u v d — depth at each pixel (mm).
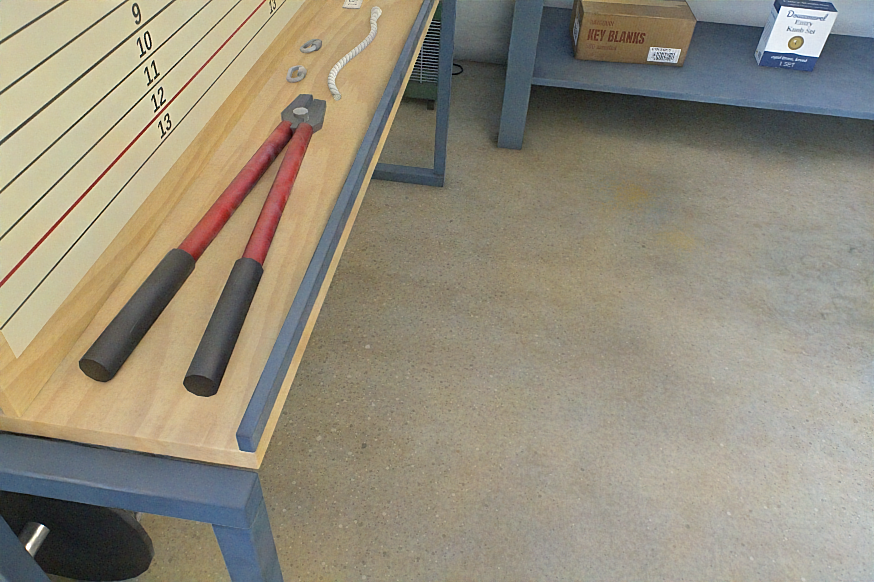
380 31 1005
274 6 855
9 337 449
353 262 1530
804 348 1391
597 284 1511
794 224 1714
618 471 1154
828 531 1088
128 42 543
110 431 468
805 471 1171
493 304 1448
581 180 1823
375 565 1015
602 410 1250
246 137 764
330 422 1203
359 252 1557
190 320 549
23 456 472
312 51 942
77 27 478
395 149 1899
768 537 1076
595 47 1847
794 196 1810
